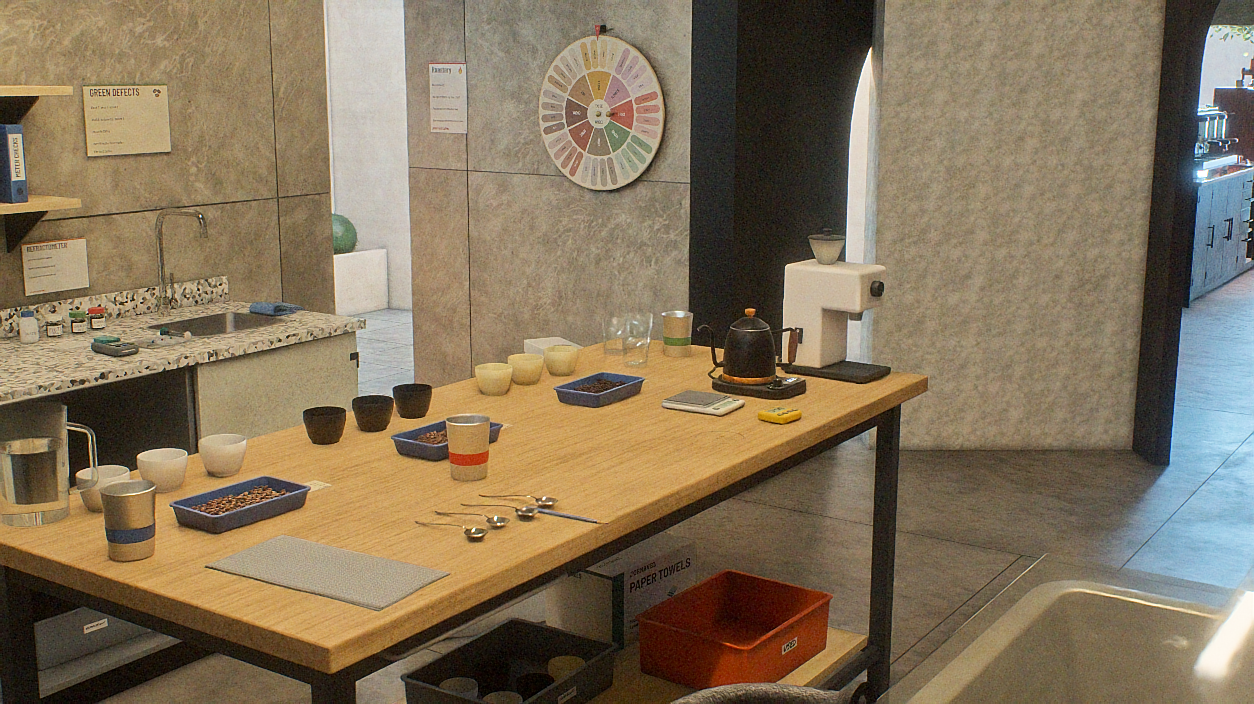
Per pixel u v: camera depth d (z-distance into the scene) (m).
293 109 4.887
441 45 6.103
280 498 2.362
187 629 2.100
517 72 5.898
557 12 5.734
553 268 5.961
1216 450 6.368
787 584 3.531
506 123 5.974
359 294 9.746
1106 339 6.277
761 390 3.215
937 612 4.474
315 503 2.445
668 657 3.284
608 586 3.424
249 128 4.737
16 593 2.364
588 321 5.904
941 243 6.178
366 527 2.320
